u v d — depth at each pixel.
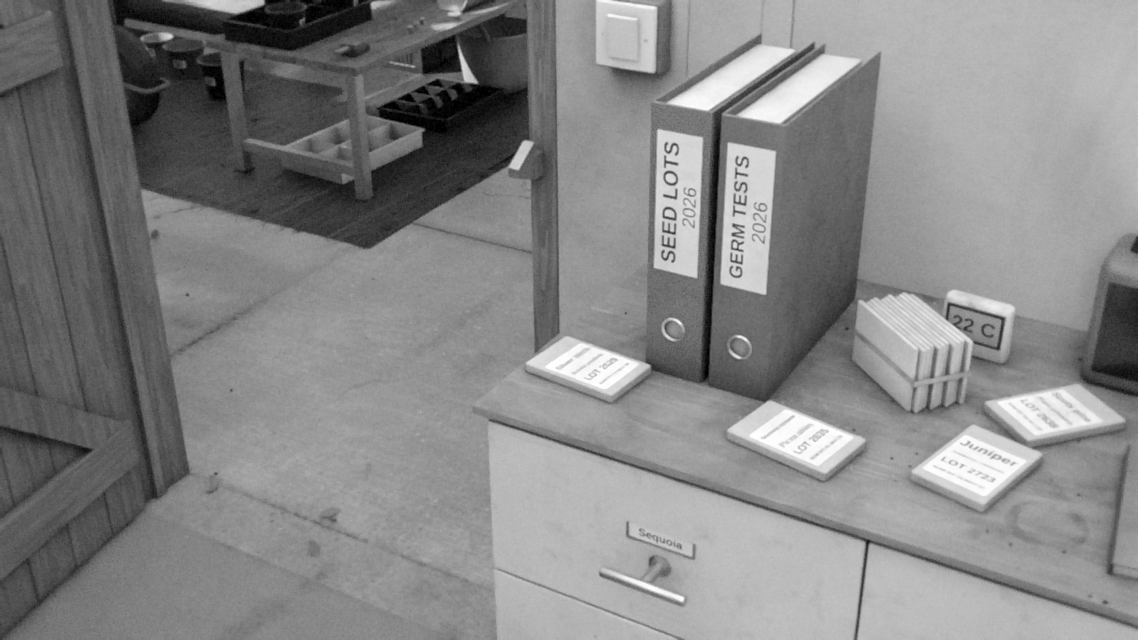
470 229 4.107
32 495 2.470
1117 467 1.342
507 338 3.491
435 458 2.999
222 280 3.807
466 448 3.034
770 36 1.651
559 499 1.458
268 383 3.297
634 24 1.682
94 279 2.548
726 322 1.439
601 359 1.518
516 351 3.429
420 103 5.009
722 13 1.671
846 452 1.347
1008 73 1.520
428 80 5.409
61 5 2.367
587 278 1.959
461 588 2.603
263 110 5.098
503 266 3.873
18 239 2.339
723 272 1.413
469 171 4.528
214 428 3.118
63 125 2.400
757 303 1.408
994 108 1.545
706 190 1.382
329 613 2.539
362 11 4.472
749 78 1.467
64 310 2.488
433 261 3.907
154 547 2.723
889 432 1.402
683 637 1.448
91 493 2.611
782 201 1.347
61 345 2.490
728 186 1.366
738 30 1.670
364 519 2.800
